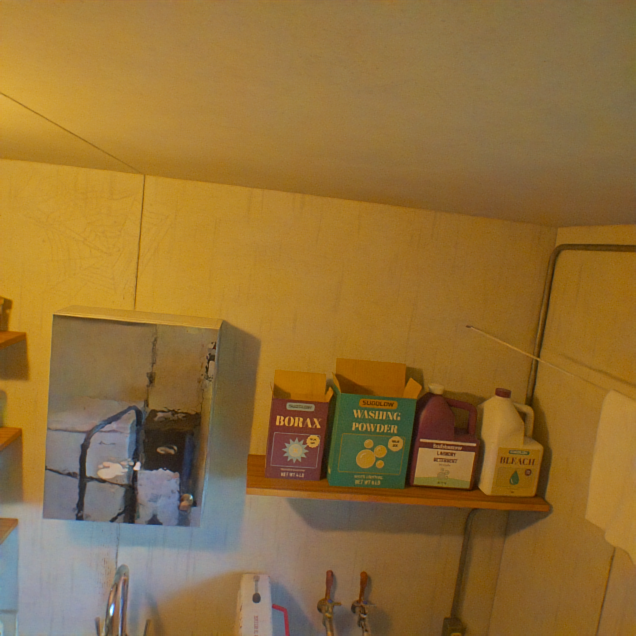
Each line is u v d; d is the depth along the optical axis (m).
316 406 1.407
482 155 0.671
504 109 0.462
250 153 0.869
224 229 1.472
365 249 1.519
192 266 1.477
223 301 1.499
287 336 1.531
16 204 1.408
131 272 1.462
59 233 1.429
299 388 1.464
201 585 1.609
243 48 0.386
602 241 1.361
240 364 1.528
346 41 0.351
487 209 1.318
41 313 1.453
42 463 1.509
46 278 1.442
